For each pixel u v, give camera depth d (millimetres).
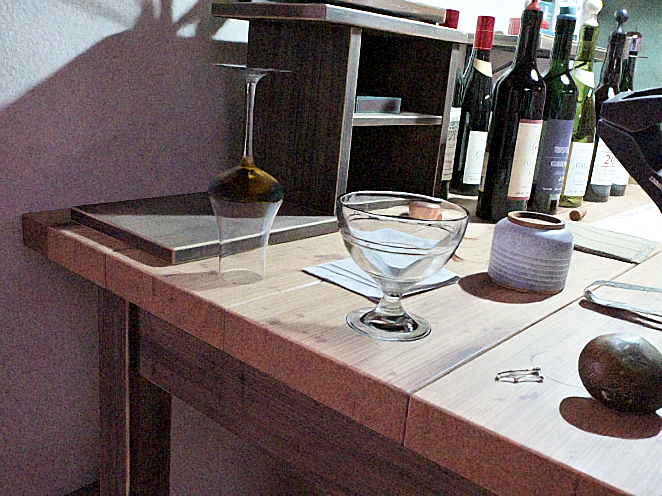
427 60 963
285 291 600
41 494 893
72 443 912
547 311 609
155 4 843
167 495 840
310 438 576
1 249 769
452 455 415
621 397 419
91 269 680
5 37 714
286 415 592
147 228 690
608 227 994
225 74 957
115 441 786
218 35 930
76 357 884
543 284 652
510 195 943
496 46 1383
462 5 1387
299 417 581
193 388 682
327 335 510
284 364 506
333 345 493
